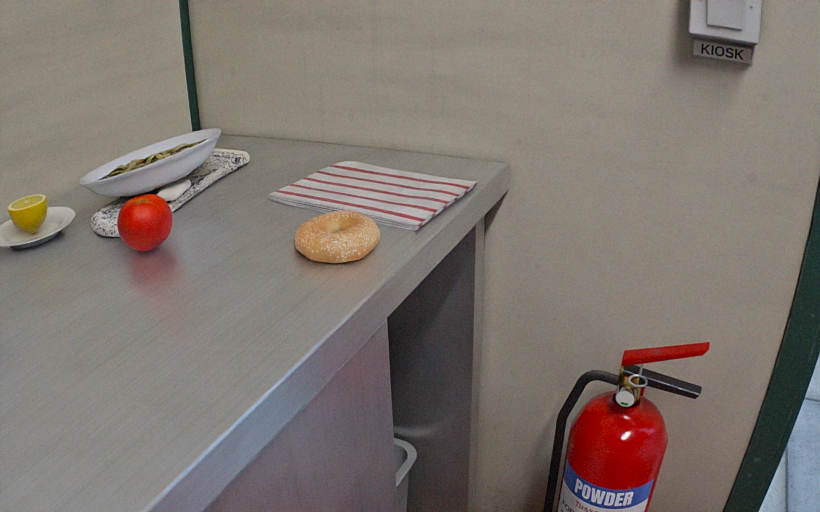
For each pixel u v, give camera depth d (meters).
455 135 0.914
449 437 1.117
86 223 0.756
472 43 0.842
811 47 0.647
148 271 0.630
